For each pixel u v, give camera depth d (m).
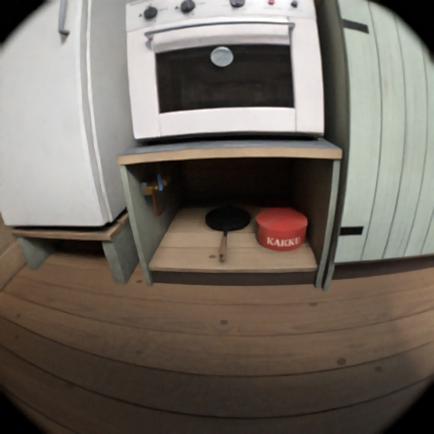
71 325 0.606
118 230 0.742
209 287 0.763
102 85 0.586
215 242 0.853
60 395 0.383
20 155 0.578
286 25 0.437
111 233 0.698
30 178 0.610
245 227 0.933
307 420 0.340
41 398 0.356
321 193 0.659
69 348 0.526
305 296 0.685
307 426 0.326
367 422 0.285
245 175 1.154
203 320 0.640
